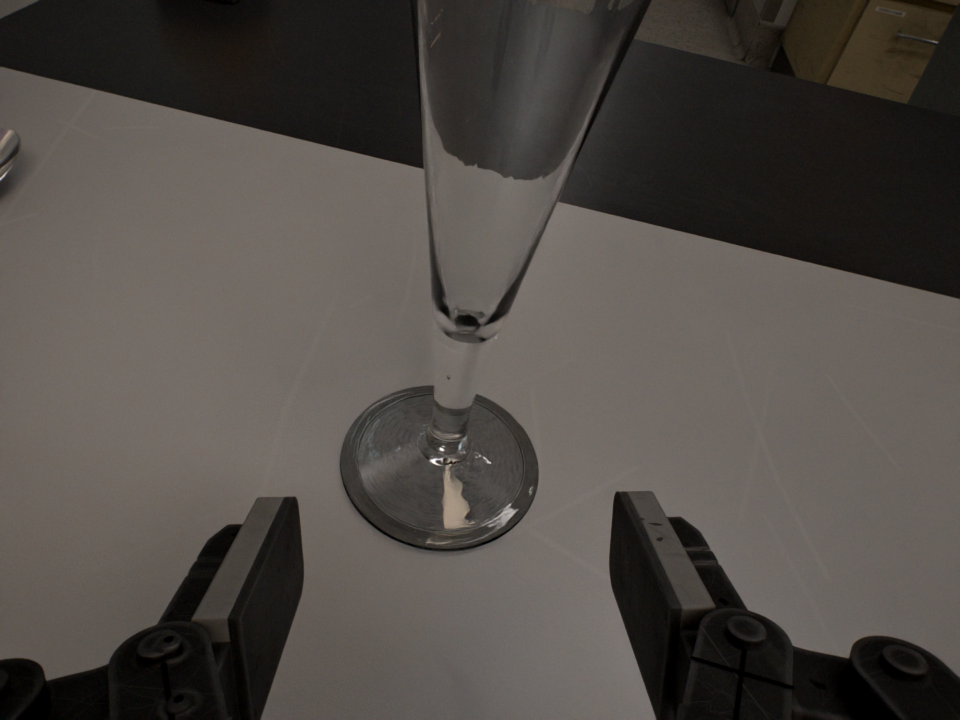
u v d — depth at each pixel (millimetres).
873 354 357
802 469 292
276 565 117
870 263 425
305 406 272
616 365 319
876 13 2106
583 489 266
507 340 319
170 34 489
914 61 2180
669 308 356
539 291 348
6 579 207
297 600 132
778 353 345
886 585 258
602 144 479
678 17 3096
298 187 378
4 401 251
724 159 494
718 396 315
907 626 247
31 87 406
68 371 265
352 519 240
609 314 344
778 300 377
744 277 388
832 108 601
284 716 193
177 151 383
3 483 229
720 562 253
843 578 257
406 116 461
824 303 383
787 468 291
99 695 88
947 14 2078
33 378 260
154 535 224
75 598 207
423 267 347
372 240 355
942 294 413
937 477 302
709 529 262
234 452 252
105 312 290
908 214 481
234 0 543
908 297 401
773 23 2716
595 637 225
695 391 315
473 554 239
